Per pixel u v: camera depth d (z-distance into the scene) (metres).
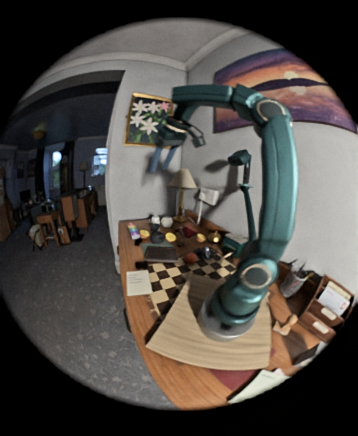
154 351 0.143
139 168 0.971
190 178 0.830
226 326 0.167
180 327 0.207
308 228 0.276
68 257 1.187
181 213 0.944
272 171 0.106
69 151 2.319
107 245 1.696
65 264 1.046
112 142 0.788
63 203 1.347
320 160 0.191
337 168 0.127
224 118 0.542
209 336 0.172
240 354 0.112
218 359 0.113
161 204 1.172
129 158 0.903
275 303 0.244
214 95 0.122
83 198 1.745
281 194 0.105
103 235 1.967
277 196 0.109
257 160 0.458
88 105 1.179
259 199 0.482
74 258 1.215
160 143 0.286
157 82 0.703
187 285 0.349
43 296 0.456
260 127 0.106
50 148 2.336
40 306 0.325
